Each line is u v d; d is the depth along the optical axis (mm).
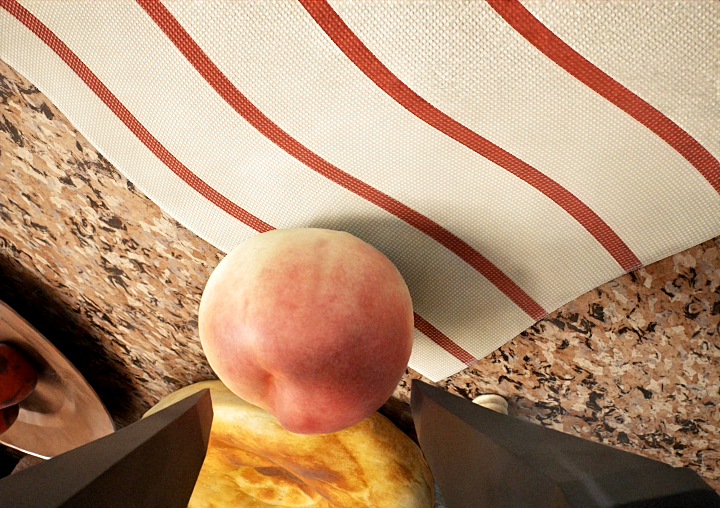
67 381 308
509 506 82
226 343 151
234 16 153
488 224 185
